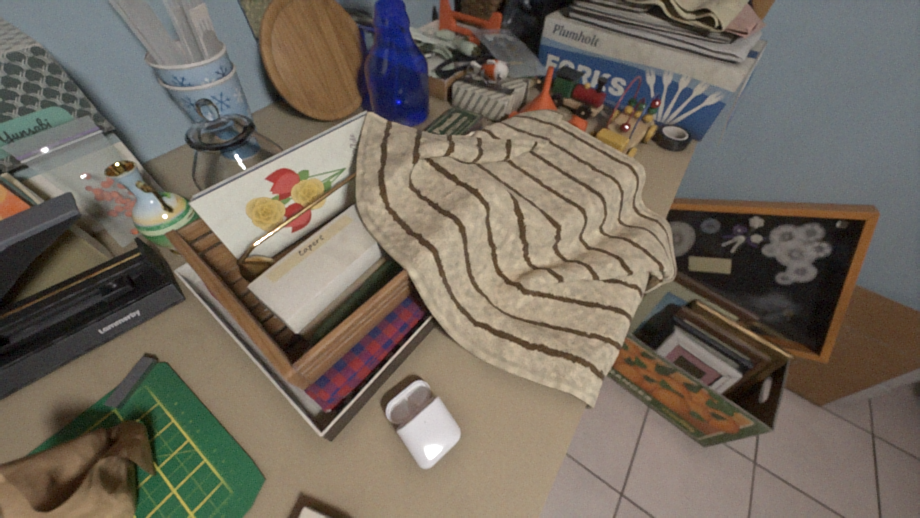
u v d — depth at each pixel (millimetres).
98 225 417
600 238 430
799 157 774
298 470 274
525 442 293
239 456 276
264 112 606
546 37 655
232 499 259
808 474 977
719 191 920
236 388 312
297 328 286
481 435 295
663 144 574
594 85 653
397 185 349
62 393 304
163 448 278
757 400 918
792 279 851
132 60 447
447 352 340
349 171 410
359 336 305
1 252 264
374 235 320
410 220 338
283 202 363
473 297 356
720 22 493
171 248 387
